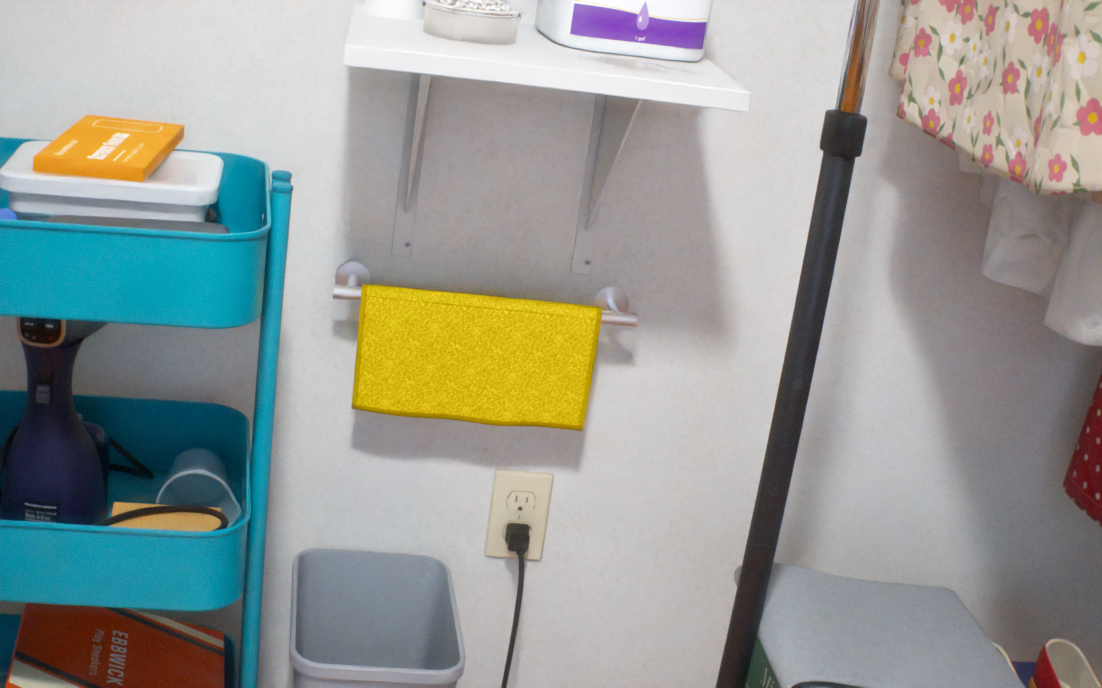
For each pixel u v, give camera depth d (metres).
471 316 1.585
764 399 1.724
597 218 1.626
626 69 1.316
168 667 1.520
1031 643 1.886
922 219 1.666
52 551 1.268
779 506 1.353
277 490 1.705
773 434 1.334
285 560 1.737
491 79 1.266
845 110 1.233
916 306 1.703
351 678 1.474
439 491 1.725
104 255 1.186
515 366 1.607
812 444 1.751
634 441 1.727
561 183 1.613
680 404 1.716
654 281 1.662
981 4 1.270
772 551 1.370
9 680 1.386
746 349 1.701
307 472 1.701
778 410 1.326
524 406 1.625
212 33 1.520
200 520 1.373
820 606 1.439
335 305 1.636
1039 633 1.881
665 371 1.700
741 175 1.629
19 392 1.519
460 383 1.612
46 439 1.343
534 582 1.778
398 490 1.720
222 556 1.308
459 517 1.739
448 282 1.639
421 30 1.387
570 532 1.760
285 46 1.532
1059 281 1.234
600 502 1.750
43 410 1.335
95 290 1.195
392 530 1.737
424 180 1.597
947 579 1.836
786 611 1.416
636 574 1.788
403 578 1.723
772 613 1.414
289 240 1.605
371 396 1.605
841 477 1.770
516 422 1.629
